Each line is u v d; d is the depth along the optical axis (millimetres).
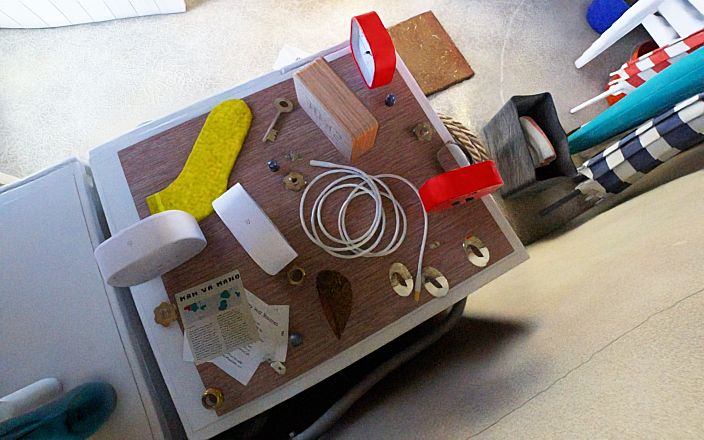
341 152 639
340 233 600
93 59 1658
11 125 1541
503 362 492
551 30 1803
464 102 1655
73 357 531
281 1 1793
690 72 1049
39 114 1562
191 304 560
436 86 1659
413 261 594
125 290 602
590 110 1669
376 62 597
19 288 559
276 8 1779
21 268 568
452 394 474
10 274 565
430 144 660
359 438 475
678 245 551
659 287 448
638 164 1129
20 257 573
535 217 1500
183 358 537
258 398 527
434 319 992
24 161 1492
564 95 1687
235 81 1645
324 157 644
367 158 647
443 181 527
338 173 636
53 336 539
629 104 1215
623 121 1249
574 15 1843
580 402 313
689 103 1008
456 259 598
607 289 539
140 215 601
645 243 646
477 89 1679
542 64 1736
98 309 554
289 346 548
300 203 614
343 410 547
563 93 1690
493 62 1728
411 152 654
